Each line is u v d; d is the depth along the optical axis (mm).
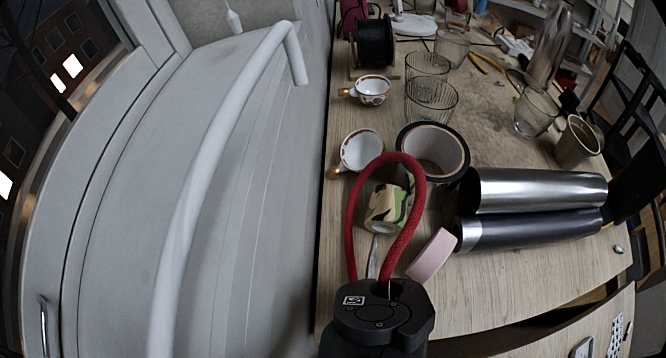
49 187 87
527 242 217
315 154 349
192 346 83
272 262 151
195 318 91
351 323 110
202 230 115
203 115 169
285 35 64
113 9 121
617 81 564
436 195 267
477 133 356
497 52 489
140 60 180
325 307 262
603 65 1691
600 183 176
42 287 62
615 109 1004
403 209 268
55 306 69
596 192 177
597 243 200
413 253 279
